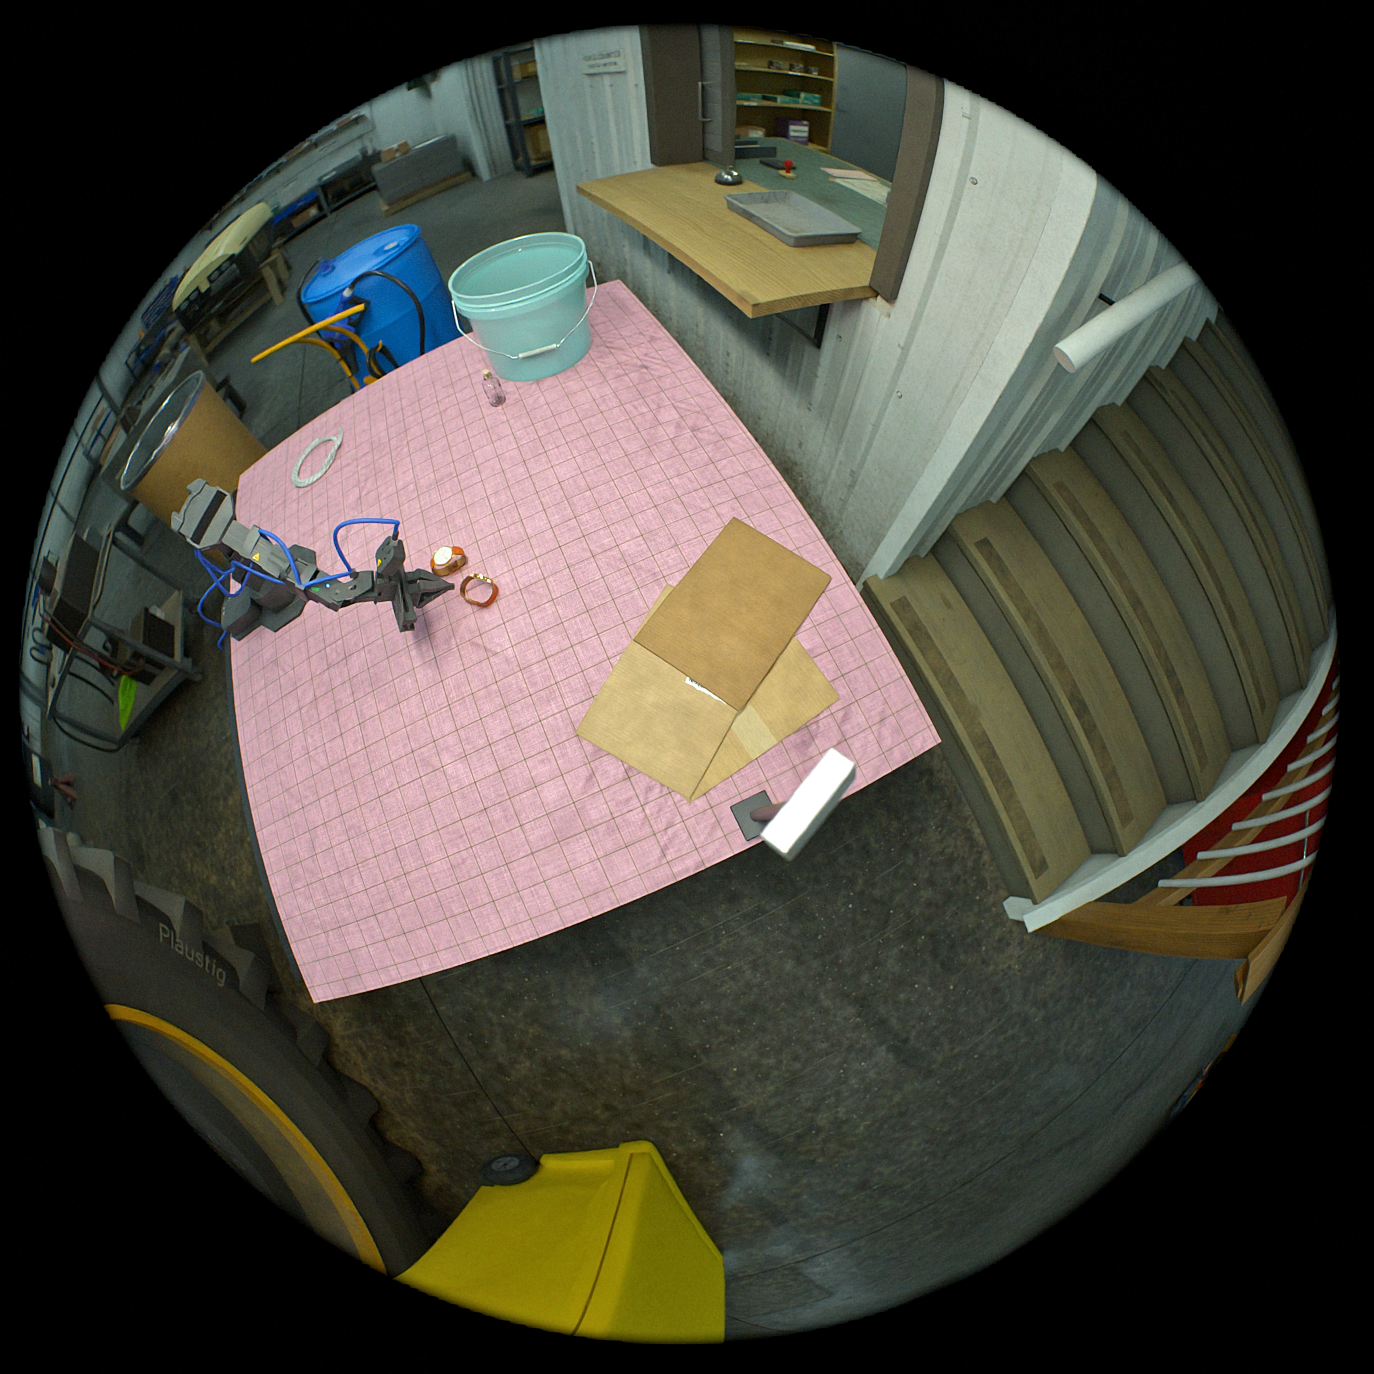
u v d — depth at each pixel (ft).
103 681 5.634
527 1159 3.604
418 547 3.060
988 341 2.181
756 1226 3.396
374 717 2.759
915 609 4.656
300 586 2.089
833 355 3.638
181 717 5.308
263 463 3.473
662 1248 2.350
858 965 4.366
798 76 3.620
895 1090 3.917
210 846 4.781
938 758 4.882
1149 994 3.769
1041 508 3.882
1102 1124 3.110
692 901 4.617
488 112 6.961
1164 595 3.310
